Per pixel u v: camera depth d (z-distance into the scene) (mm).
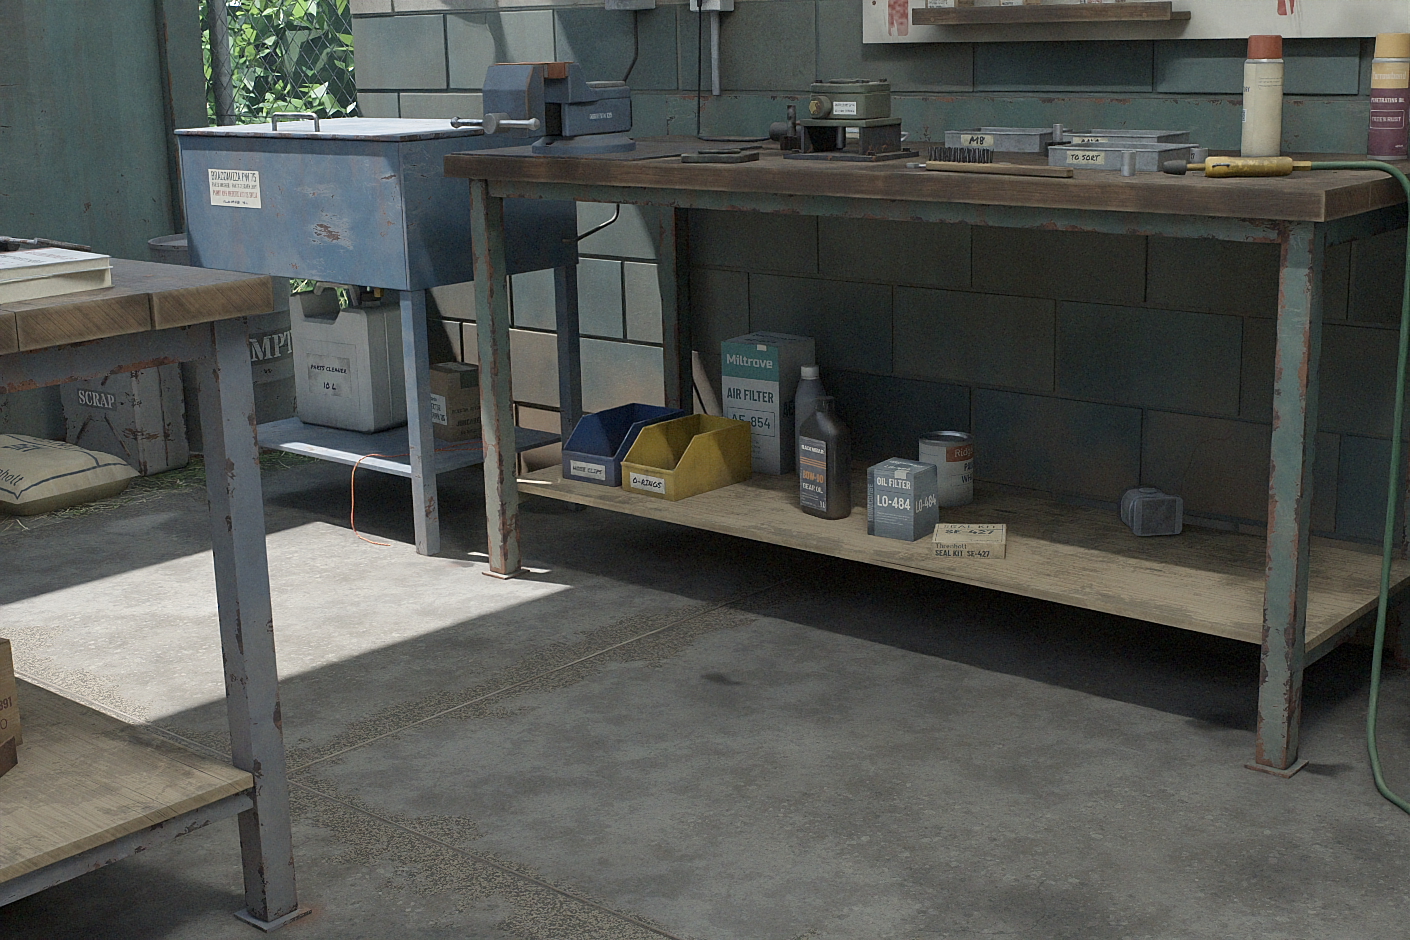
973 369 3826
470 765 2925
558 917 2415
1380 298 3230
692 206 3381
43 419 5249
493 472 3882
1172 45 3392
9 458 4670
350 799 2805
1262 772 2815
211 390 2247
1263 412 3418
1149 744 2936
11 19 4994
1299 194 2570
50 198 5140
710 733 3032
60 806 2263
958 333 3833
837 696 3184
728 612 3655
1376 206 2704
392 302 4545
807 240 4047
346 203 4039
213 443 2266
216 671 3388
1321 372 3328
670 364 4275
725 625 3576
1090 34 3458
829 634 3508
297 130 4204
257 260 4298
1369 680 3189
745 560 4007
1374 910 2371
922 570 3251
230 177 4304
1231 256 3400
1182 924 2350
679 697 3199
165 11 5326
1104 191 2770
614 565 3995
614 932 2371
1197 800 2722
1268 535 2745
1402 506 3276
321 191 4089
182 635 3598
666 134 4259
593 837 2652
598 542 4177
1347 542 3359
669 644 3475
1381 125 3035
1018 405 3770
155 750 2436
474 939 2361
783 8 3968
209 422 2263
